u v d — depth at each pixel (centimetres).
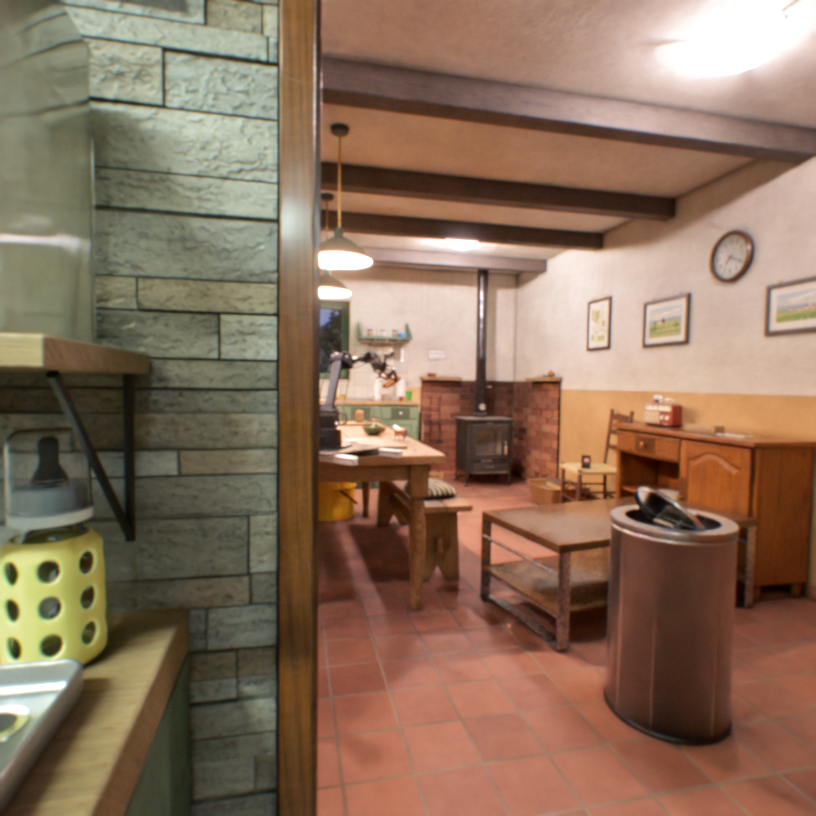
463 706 175.5
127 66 40.9
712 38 190.5
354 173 316.1
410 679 191.1
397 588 275.7
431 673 195.3
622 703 169.5
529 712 172.8
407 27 192.8
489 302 615.8
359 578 289.1
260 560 45.4
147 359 41.3
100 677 32.3
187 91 42.2
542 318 558.2
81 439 32.1
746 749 156.5
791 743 159.5
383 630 228.7
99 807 22.9
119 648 35.8
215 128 42.8
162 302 42.3
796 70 215.6
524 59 210.8
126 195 41.6
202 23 41.9
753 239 303.1
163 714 34.8
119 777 25.5
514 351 625.7
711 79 222.8
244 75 43.0
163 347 42.7
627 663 167.6
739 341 312.3
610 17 186.1
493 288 616.0
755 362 301.5
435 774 144.8
